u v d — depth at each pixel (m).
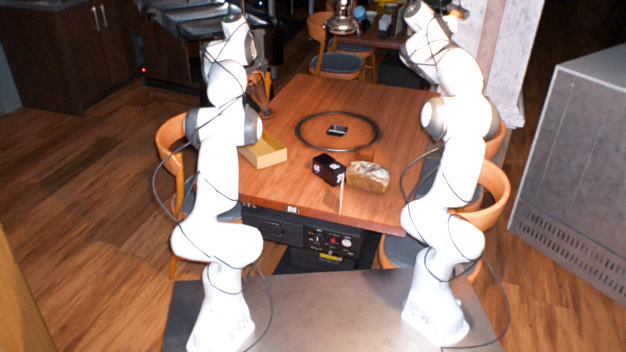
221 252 1.293
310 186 1.868
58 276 2.461
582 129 2.229
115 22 4.094
